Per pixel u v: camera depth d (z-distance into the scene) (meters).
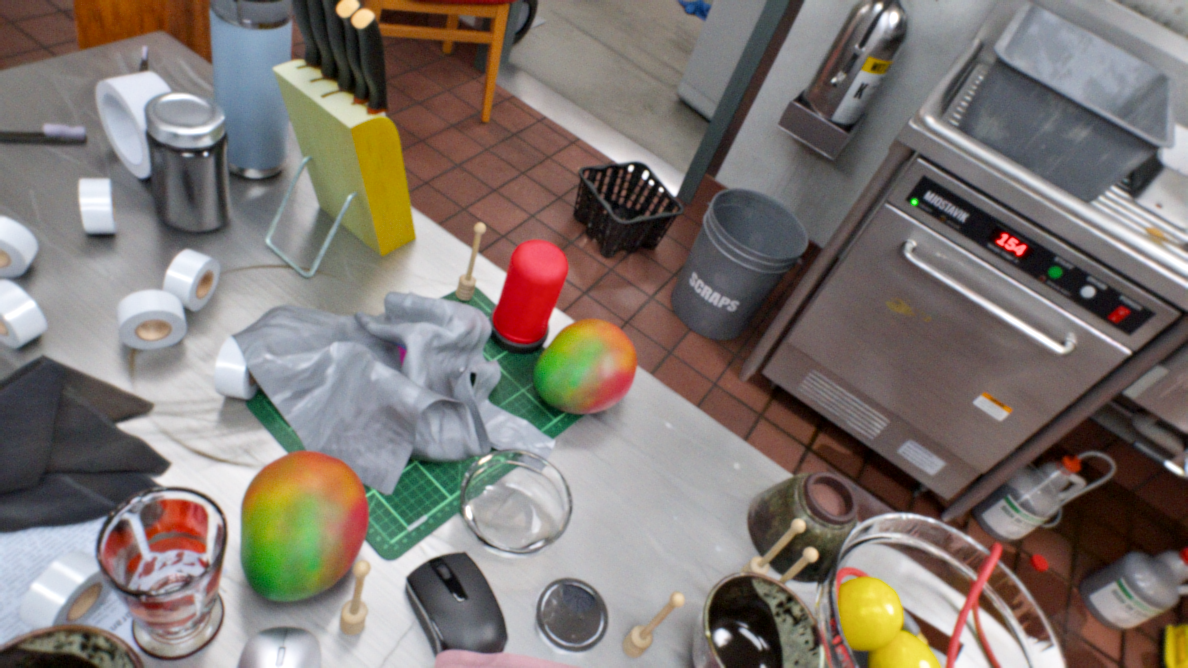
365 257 0.905
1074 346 1.684
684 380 2.208
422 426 0.712
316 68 0.774
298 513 0.590
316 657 0.592
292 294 0.836
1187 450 1.699
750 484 0.850
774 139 2.520
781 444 2.154
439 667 0.584
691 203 2.804
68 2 2.518
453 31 2.499
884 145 2.343
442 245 0.958
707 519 0.802
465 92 2.865
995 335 1.769
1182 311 1.577
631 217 2.622
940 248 1.734
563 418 0.831
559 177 2.685
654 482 0.813
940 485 2.083
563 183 2.668
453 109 2.768
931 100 1.651
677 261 2.567
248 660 0.575
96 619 0.576
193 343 0.759
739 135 2.579
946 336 1.834
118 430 0.673
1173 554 2.335
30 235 0.740
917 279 1.800
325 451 0.700
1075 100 1.501
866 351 1.971
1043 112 1.558
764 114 2.495
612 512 0.773
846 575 0.713
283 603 0.623
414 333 0.746
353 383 0.687
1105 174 1.560
